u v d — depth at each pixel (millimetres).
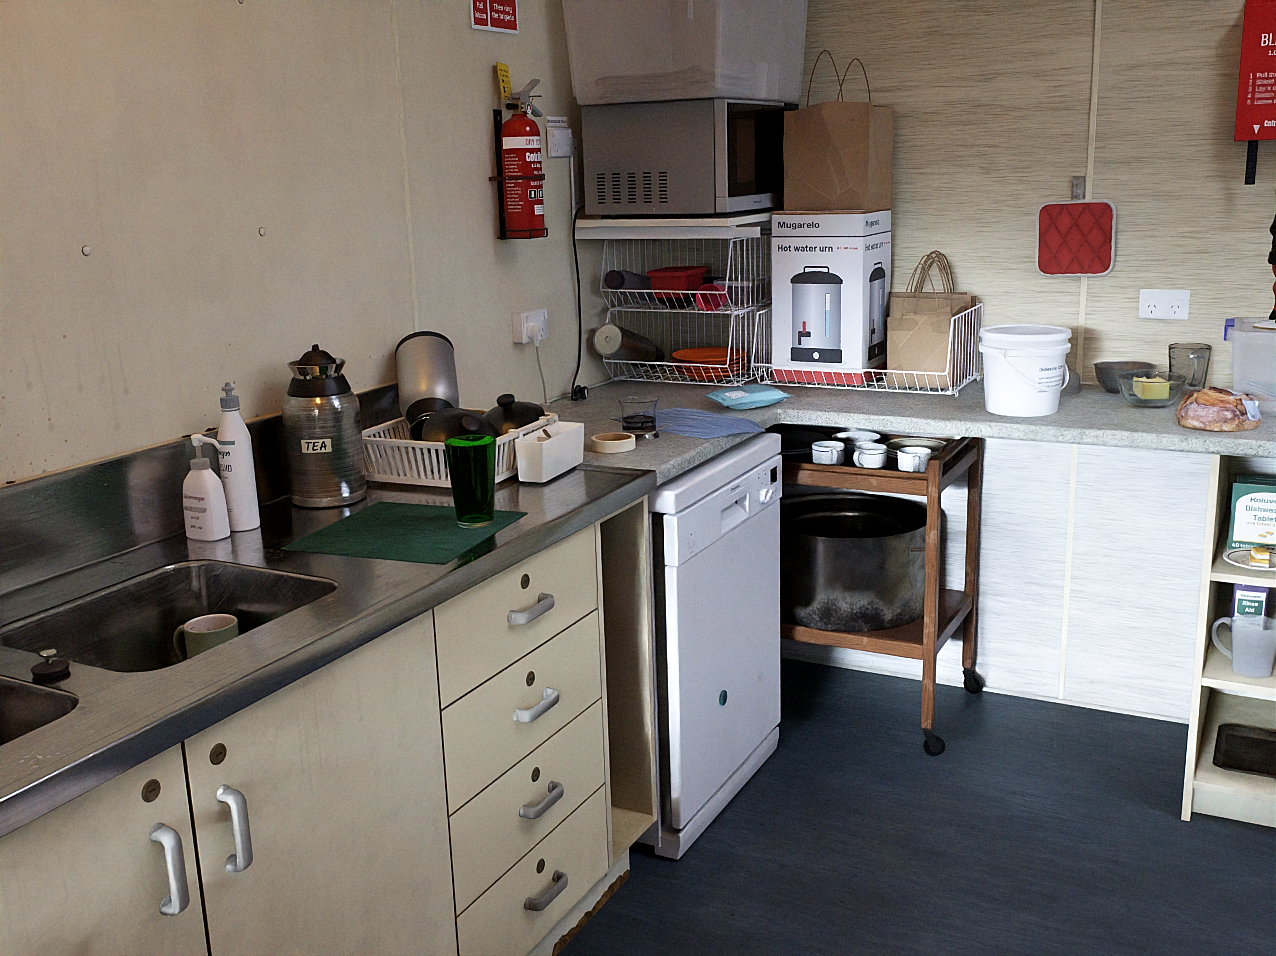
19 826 1268
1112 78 3067
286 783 1642
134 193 2045
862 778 3091
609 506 2328
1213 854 2711
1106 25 3047
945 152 3293
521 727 2155
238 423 2140
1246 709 3171
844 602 3210
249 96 2247
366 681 1771
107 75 1980
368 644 1768
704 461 2782
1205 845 2747
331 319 2488
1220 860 2687
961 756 3187
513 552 2047
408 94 2639
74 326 1966
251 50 2242
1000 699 3510
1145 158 3073
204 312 2197
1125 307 3172
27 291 1888
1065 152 3156
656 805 2673
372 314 2597
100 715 1446
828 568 3200
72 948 1363
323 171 2432
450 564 1955
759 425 2907
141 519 2099
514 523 2168
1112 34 3045
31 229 1885
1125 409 2917
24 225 1874
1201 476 3179
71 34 1917
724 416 2971
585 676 2343
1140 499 3261
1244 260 3023
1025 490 3397
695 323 3745
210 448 2220
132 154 2035
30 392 1907
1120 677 3391
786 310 3296
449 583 1895
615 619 2593
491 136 2918
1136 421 2786
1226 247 3034
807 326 3278
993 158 3240
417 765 1896
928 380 3180
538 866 2243
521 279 3082
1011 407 2879
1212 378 3115
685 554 2599
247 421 2304
